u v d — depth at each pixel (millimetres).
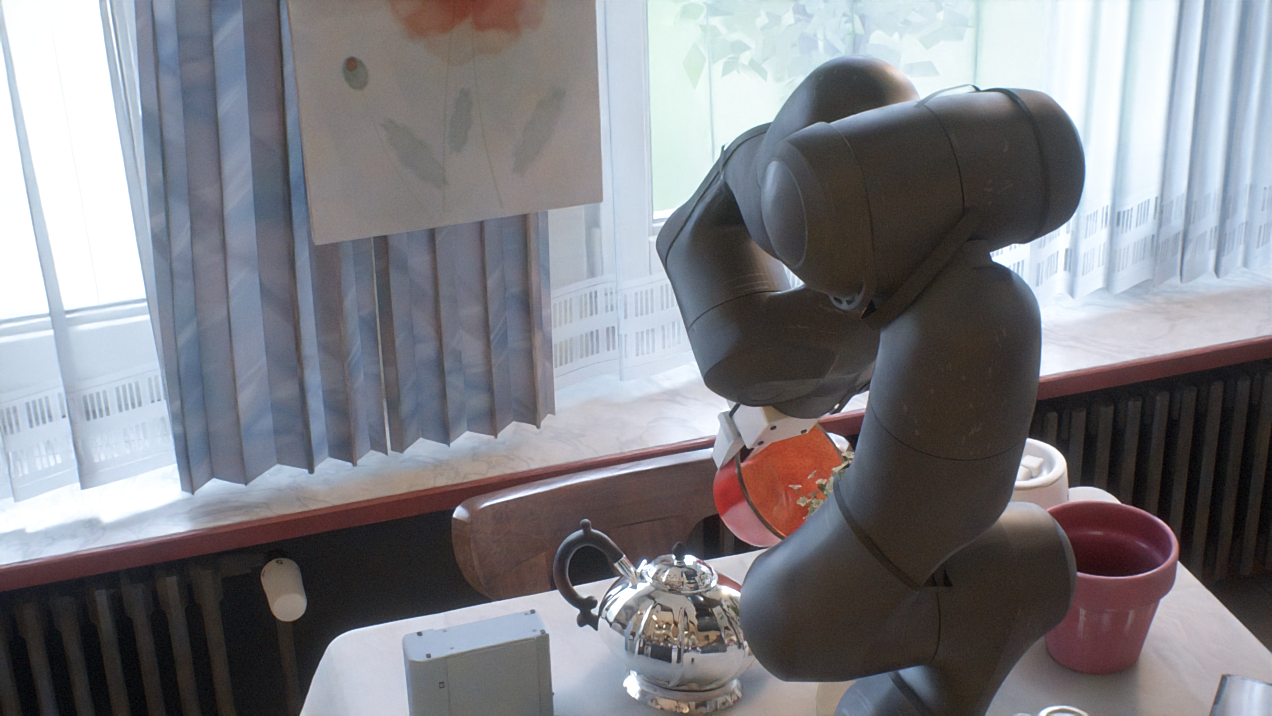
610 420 2753
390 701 1967
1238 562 3178
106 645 2645
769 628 1452
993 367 1293
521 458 2671
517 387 2675
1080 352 2880
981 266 1311
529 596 2119
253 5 2354
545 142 2460
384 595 2971
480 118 2422
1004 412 1318
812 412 1805
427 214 2456
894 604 1424
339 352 2558
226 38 2350
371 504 2586
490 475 2636
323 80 2345
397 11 2335
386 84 2370
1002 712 1919
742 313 1675
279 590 2620
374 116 2382
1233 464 3072
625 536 2257
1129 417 2977
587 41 2419
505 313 2629
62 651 2856
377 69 2358
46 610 2656
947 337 1289
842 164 1283
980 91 1376
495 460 2669
